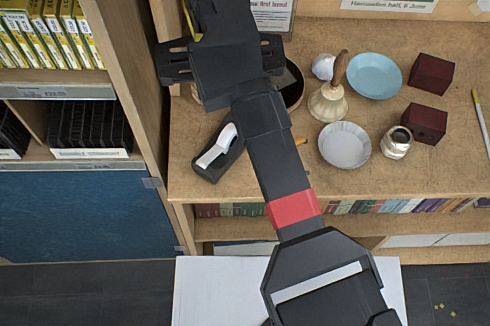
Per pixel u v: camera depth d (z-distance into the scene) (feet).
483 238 4.826
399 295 2.728
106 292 4.764
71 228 3.575
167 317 4.732
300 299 1.210
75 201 3.057
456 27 3.279
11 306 4.612
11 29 1.651
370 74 3.014
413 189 2.729
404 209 3.839
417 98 2.995
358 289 1.237
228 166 2.579
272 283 1.201
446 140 2.891
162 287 4.844
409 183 2.742
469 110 3.003
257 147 1.268
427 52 3.159
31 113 2.357
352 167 2.705
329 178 2.698
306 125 2.823
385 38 3.167
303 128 2.813
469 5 3.155
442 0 3.102
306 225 1.259
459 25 3.290
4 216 3.237
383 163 2.777
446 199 3.659
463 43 3.227
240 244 4.257
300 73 2.882
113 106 2.465
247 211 3.659
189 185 2.585
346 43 3.113
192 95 2.777
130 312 4.712
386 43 3.151
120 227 3.628
